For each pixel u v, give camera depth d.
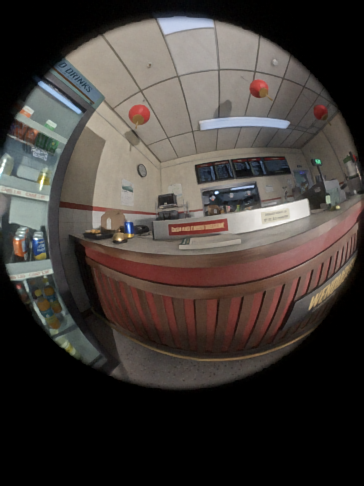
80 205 0.696
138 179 1.800
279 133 1.419
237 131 1.736
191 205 2.532
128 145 1.517
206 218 0.437
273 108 0.858
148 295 0.306
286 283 0.156
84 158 0.730
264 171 2.009
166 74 0.632
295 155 1.700
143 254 0.277
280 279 0.170
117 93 0.743
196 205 2.495
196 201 2.510
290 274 0.158
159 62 0.443
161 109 1.235
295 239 0.152
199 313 0.231
